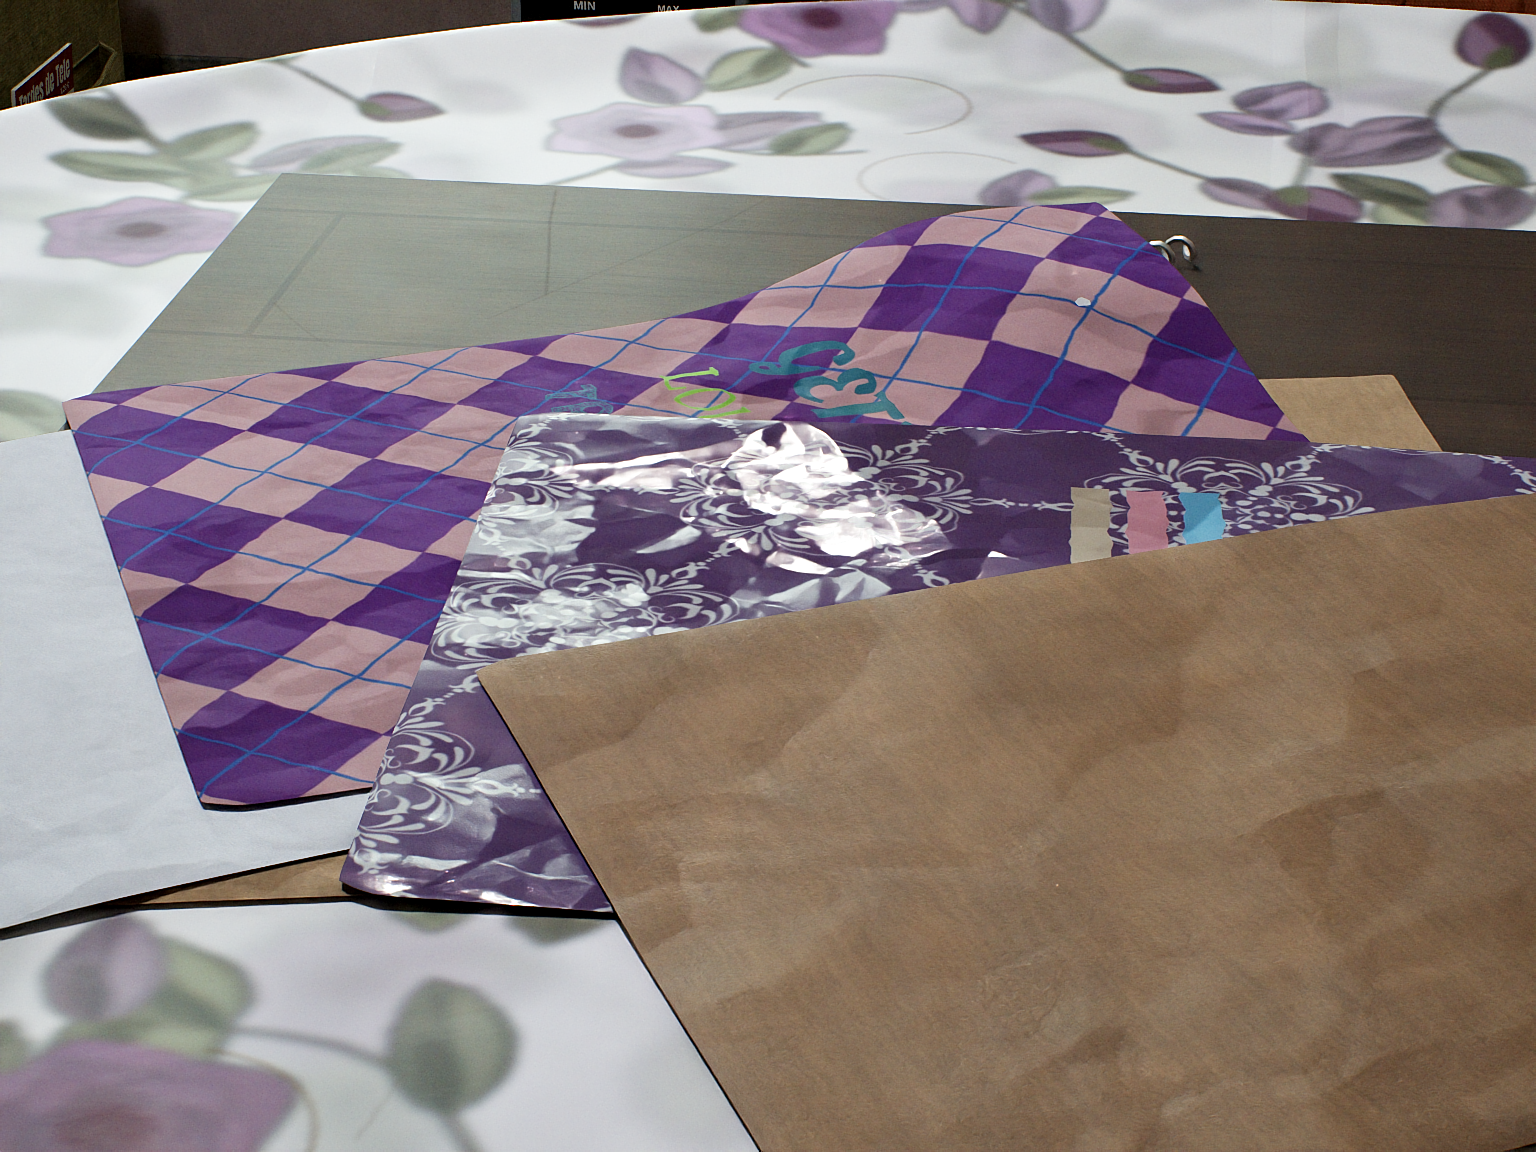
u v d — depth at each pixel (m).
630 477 0.827
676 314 0.947
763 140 1.102
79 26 2.895
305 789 0.682
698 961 0.625
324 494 0.820
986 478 0.828
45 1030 0.607
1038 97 1.147
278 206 1.035
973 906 0.642
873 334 0.900
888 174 1.069
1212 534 0.799
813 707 0.713
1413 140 1.103
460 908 0.647
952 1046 0.600
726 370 0.897
